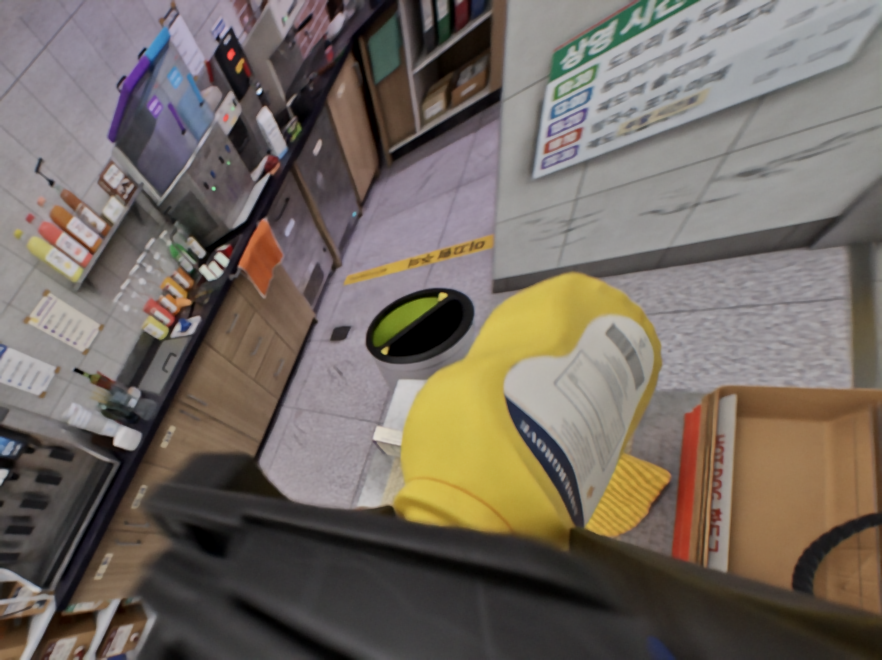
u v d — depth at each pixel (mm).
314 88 1735
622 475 257
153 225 1644
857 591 171
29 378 1344
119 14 1361
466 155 1723
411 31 1650
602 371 112
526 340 118
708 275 831
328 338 1858
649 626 55
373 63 1756
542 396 101
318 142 1664
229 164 1442
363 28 1635
